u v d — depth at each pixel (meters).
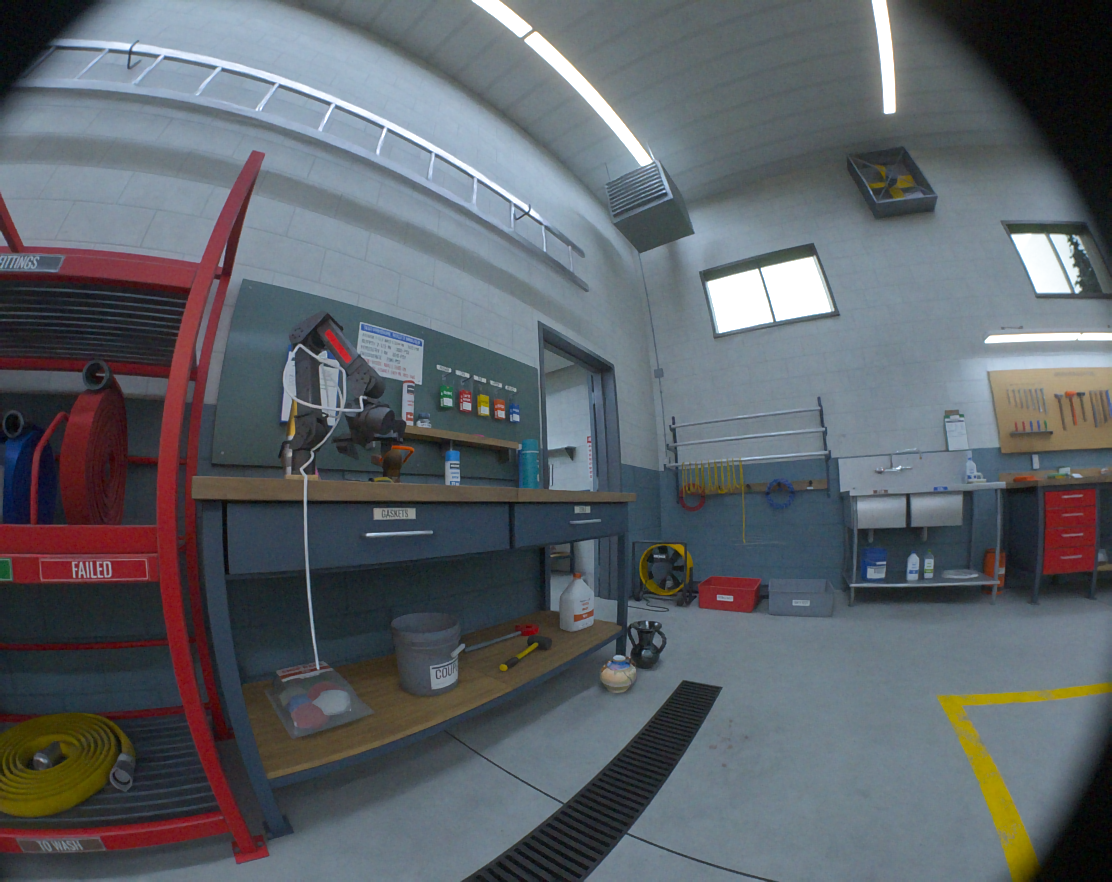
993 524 1.245
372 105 1.304
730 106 1.700
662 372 3.658
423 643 1.067
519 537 1.194
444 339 1.723
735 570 3.111
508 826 0.680
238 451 1.044
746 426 3.049
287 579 1.174
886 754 0.545
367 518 0.818
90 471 0.427
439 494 0.937
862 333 2.116
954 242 1.136
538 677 1.263
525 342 2.213
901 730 0.601
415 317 1.622
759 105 1.565
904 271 1.655
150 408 0.813
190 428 0.888
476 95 1.952
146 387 0.796
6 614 0.360
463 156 1.851
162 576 0.453
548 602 2.147
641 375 3.562
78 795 0.239
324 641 1.254
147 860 0.269
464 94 1.851
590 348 2.811
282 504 0.673
